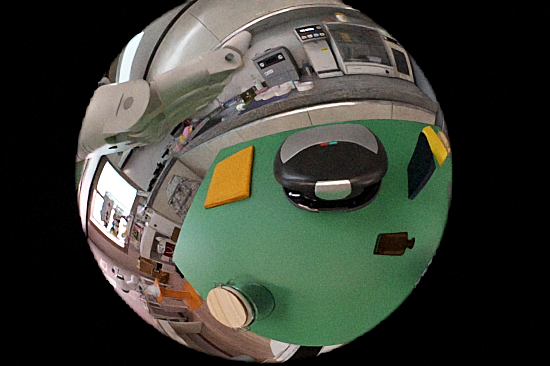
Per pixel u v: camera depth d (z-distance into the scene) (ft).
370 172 0.382
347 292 0.322
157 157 5.454
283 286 0.560
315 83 1.637
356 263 0.430
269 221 0.946
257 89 3.506
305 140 0.726
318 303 0.364
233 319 0.253
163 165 5.354
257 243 0.869
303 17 0.794
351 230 0.585
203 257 0.997
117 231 1.731
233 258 0.865
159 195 4.296
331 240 0.624
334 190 0.459
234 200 1.260
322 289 0.431
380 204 0.542
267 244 0.828
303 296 0.450
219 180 1.601
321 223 0.732
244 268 0.767
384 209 0.503
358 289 0.290
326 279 0.469
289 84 2.003
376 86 0.814
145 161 4.714
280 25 1.268
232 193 1.300
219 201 1.321
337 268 0.482
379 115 1.143
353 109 1.351
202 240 1.155
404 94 0.463
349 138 0.545
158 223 3.957
